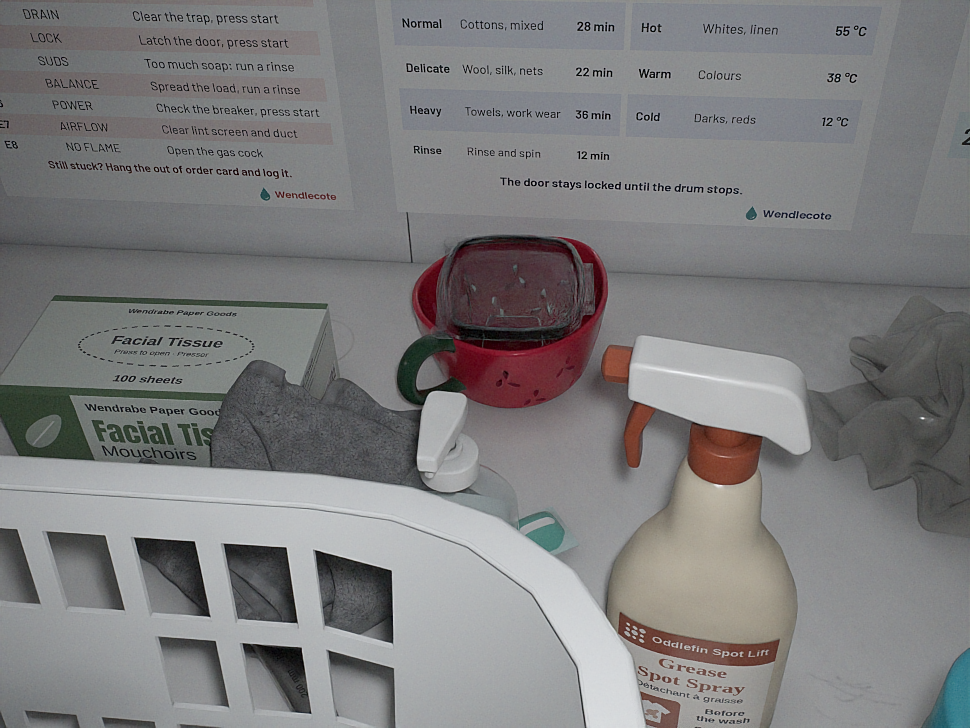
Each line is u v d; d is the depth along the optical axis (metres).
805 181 0.898
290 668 0.659
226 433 0.734
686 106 0.868
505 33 0.849
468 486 0.576
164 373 0.777
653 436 0.816
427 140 0.920
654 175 0.913
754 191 0.910
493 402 0.832
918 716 0.629
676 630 0.551
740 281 0.964
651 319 0.926
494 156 0.922
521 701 0.391
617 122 0.886
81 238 1.041
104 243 1.041
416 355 0.772
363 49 0.874
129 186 0.993
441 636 0.426
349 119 0.918
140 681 0.486
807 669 0.656
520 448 0.811
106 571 0.734
